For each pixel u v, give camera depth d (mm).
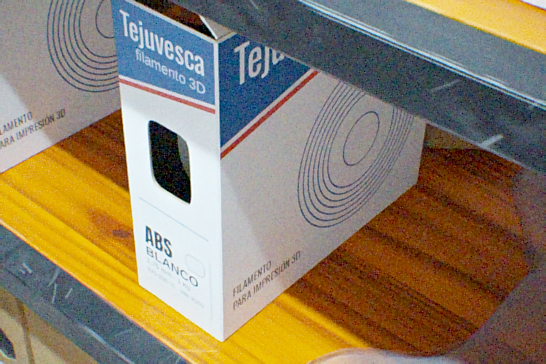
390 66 303
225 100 459
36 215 654
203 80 454
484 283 608
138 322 578
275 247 564
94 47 704
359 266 618
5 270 615
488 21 306
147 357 557
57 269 613
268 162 515
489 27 303
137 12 464
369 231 645
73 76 700
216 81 448
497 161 708
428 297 598
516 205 669
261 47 463
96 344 572
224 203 499
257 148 500
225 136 473
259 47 462
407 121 628
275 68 480
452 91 291
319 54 323
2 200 666
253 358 557
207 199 501
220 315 551
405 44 296
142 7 460
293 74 496
